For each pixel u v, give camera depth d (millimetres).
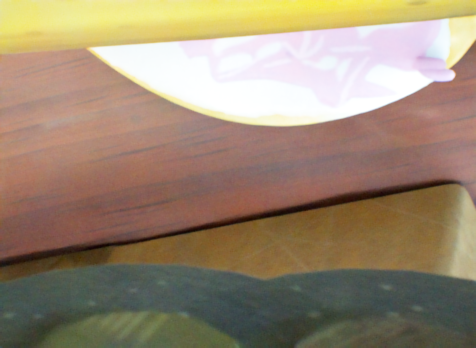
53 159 245
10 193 253
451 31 203
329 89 213
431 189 227
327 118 218
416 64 206
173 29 107
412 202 225
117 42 109
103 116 236
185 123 233
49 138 242
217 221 245
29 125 241
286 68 213
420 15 107
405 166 228
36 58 232
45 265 255
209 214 245
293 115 219
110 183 246
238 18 105
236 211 243
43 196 251
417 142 225
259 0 103
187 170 240
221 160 237
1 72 235
